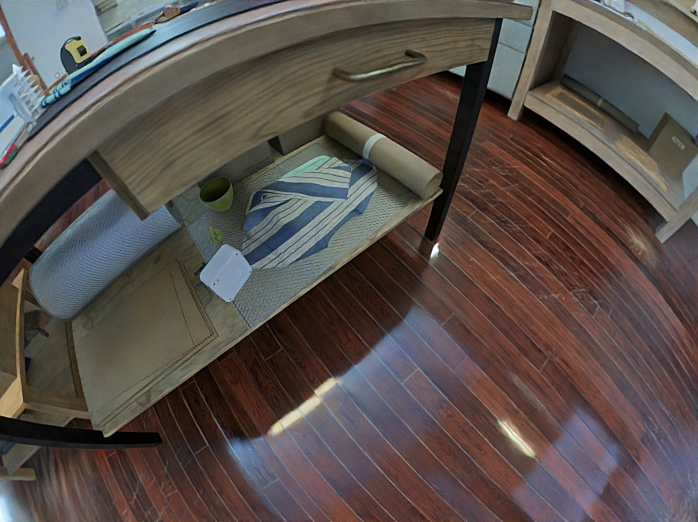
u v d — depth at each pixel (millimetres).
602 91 1164
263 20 140
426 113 1359
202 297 599
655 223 927
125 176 172
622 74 950
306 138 842
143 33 206
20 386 314
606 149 951
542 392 644
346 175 751
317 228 673
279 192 717
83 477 498
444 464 582
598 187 1057
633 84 921
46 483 427
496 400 655
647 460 419
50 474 458
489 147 1196
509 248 902
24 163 85
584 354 679
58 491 428
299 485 574
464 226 959
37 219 134
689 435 383
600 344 685
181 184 218
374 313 816
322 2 153
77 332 554
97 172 162
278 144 803
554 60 1189
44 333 595
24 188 92
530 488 501
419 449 611
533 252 887
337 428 655
